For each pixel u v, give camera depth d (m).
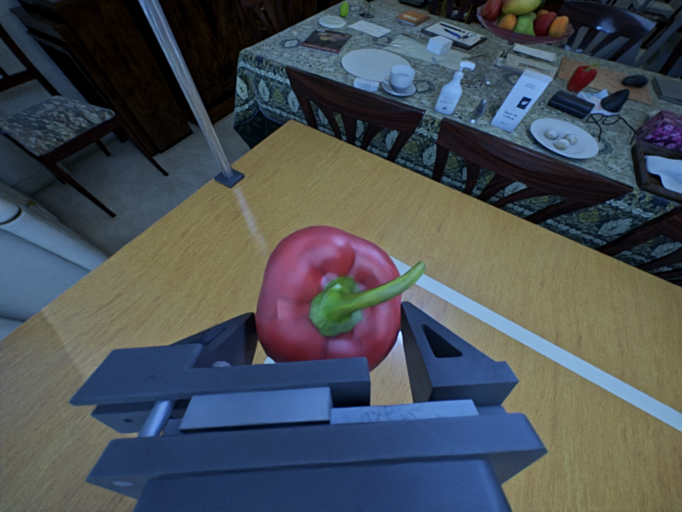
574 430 0.410
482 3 1.500
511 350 0.472
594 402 0.434
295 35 1.219
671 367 0.474
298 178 0.682
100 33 1.251
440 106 0.903
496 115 0.872
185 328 0.456
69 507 0.328
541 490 0.367
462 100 0.983
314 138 0.780
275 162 0.710
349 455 0.051
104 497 0.335
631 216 0.795
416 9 3.927
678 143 0.834
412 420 0.055
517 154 0.601
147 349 0.077
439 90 1.014
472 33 1.313
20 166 1.441
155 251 0.536
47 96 1.468
